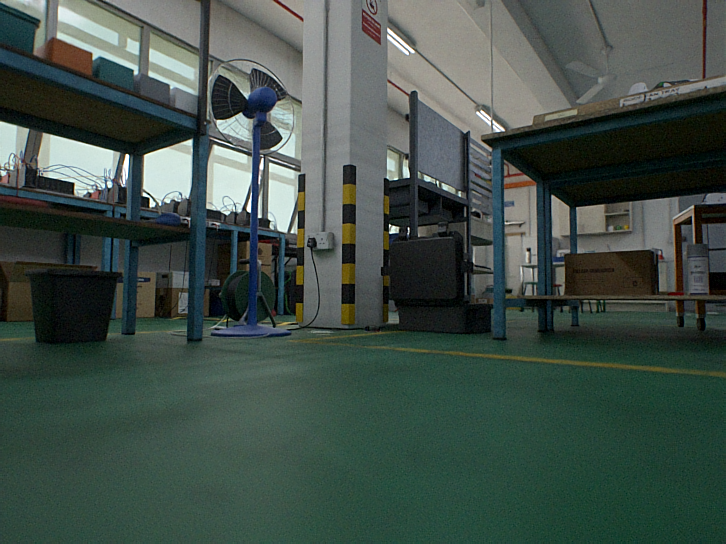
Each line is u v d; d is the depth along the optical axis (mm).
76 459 424
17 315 2909
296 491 357
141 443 473
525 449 464
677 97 1466
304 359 1155
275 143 2126
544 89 6115
